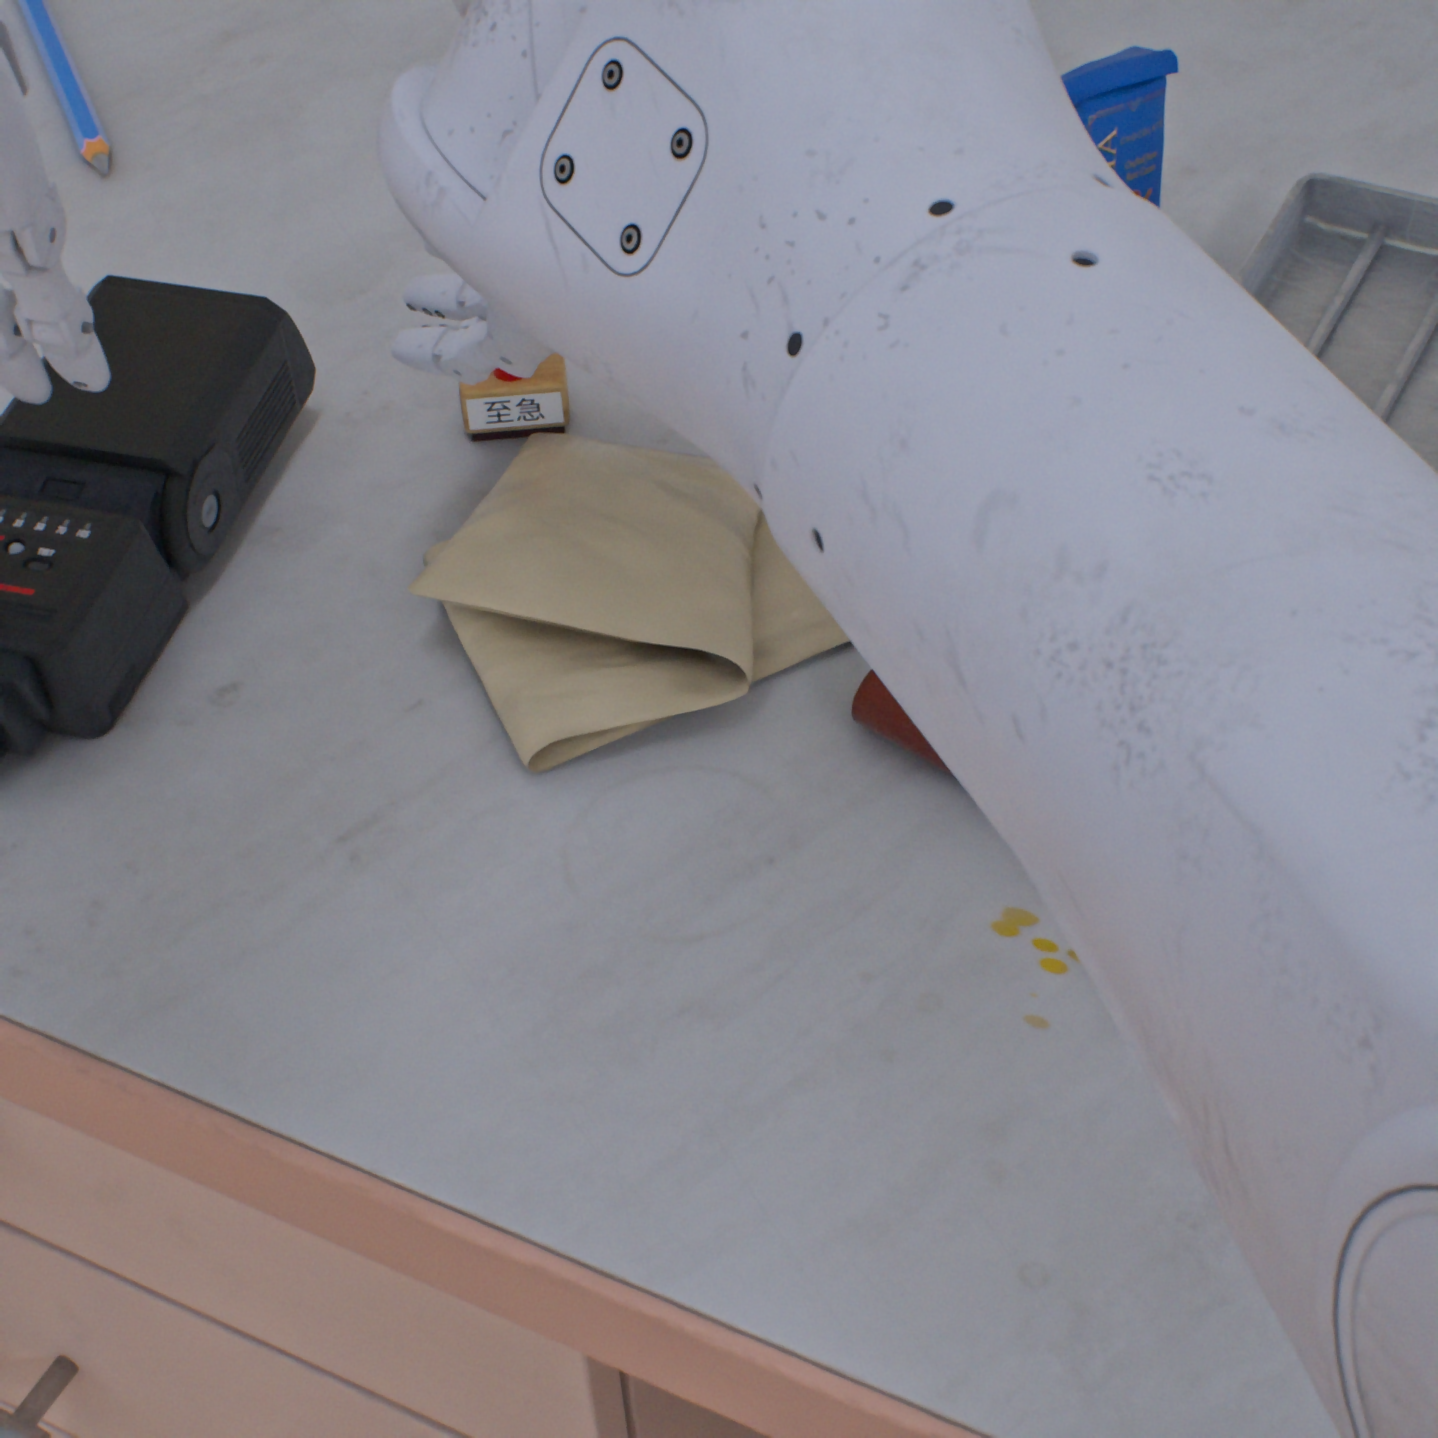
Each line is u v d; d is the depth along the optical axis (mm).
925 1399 582
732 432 411
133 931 693
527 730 721
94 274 914
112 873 708
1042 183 388
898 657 375
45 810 726
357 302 895
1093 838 336
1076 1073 645
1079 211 382
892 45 403
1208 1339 589
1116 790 331
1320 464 343
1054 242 375
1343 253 884
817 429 383
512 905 693
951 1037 655
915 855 699
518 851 707
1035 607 347
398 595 785
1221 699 320
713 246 409
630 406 846
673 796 719
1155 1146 628
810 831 707
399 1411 784
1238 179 924
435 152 468
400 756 735
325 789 727
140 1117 661
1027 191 385
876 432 373
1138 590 337
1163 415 350
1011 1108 638
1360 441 350
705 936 682
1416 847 294
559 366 827
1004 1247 609
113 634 738
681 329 415
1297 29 996
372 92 993
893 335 375
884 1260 608
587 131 430
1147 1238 609
